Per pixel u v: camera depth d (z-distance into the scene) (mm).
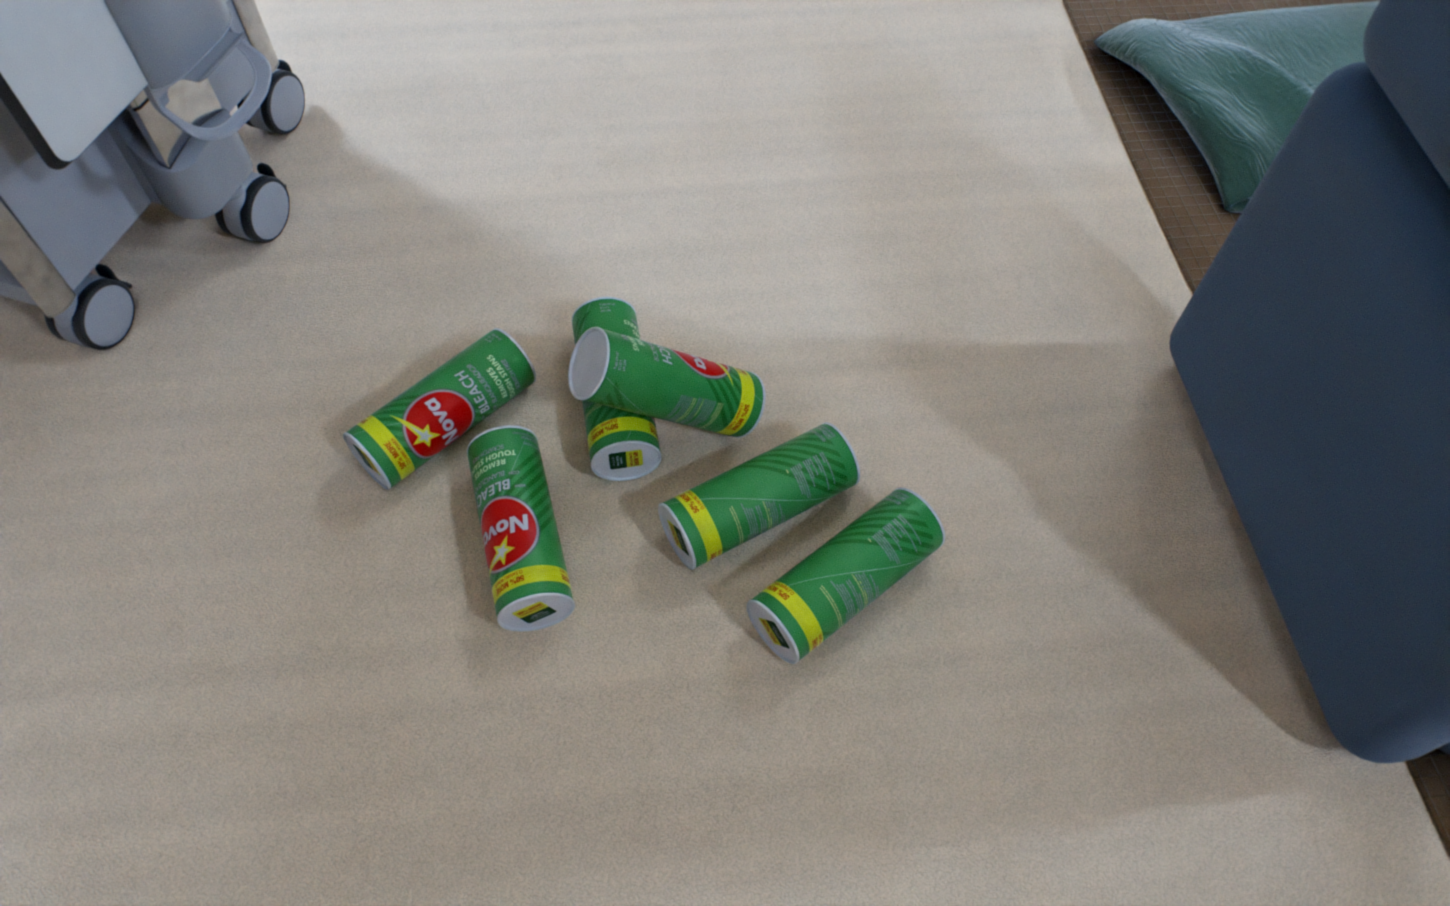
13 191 915
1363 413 785
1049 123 1309
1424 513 731
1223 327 963
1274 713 903
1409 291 729
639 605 943
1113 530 997
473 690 896
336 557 961
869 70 1356
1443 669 726
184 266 1147
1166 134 1297
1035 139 1292
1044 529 995
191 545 964
